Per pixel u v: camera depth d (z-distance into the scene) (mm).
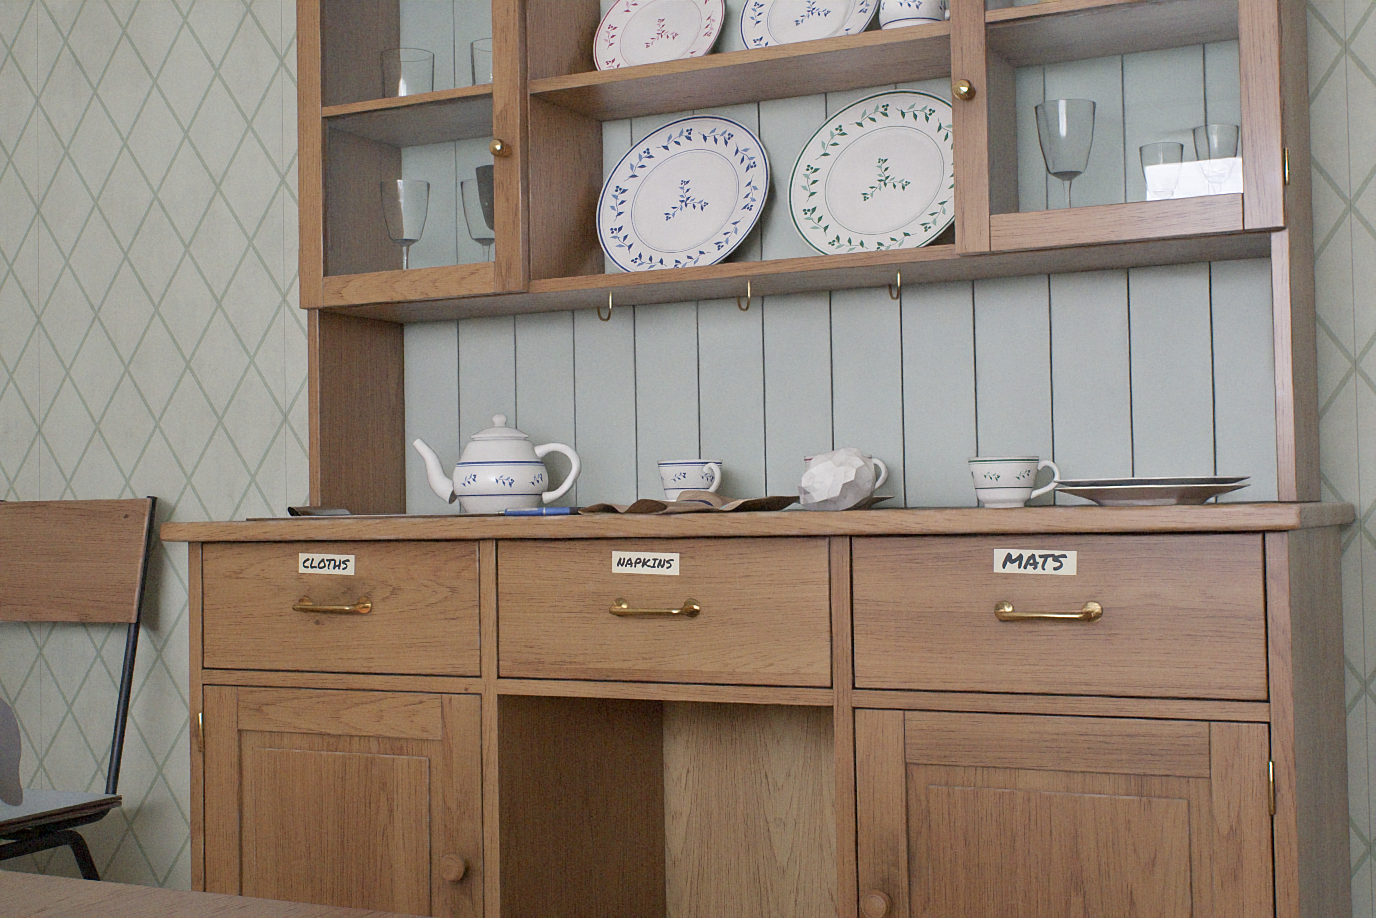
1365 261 2091
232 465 2845
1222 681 1711
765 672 1925
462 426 2612
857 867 1877
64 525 2879
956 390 2276
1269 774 1684
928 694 1841
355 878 2164
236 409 2844
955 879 1827
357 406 2557
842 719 1883
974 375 2267
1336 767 1969
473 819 2087
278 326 2810
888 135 2315
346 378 2536
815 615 1900
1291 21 1978
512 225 2320
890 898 1855
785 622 1916
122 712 2766
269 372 2816
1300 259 1983
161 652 2902
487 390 2594
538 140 2356
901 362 2312
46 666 3015
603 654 2015
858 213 2286
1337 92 2110
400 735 2136
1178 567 1732
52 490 3018
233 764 2249
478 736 2087
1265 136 1899
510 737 2099
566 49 2431
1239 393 2120
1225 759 1708
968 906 1820
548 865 2167
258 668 2235
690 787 2433
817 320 2364
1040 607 1792
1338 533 2057
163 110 2927
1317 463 2063
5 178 3085
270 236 2821
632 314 2490
